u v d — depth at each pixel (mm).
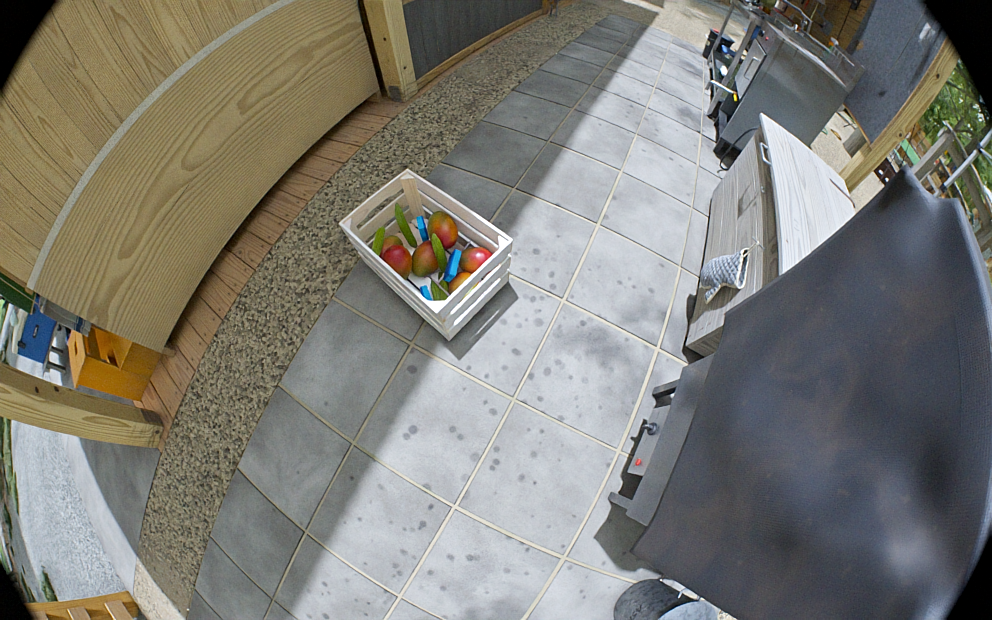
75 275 467
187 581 711
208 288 1214
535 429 1008
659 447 735
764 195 765
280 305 1172
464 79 1715
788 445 283
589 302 1158
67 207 347
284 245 1282
